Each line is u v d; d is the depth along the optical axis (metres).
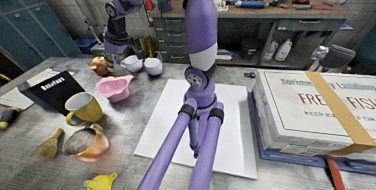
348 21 1.881
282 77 0.461
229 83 0.665
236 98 0.576
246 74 0.694
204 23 0.249
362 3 1.721
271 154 0.403
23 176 0.410
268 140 0.383
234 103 0.557
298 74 0.469
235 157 0.410
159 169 0.125
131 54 2.495
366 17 1.818
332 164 0.386
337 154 0.358
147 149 0.438
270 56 1.898
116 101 0.611
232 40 2.327
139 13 2.236
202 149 0.141
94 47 2.414
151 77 0.723
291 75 0.467
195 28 0.258
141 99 0.614
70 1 2.266
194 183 0.115
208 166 0.127
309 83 0.436
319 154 0.375
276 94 0.408
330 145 0.321
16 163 0.438
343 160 0.379
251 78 0.683
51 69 0.807
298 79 0.451
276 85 0.435
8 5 1.648
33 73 0.794
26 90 0.532
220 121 0.175
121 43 0.398
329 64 0.534
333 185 0.364
